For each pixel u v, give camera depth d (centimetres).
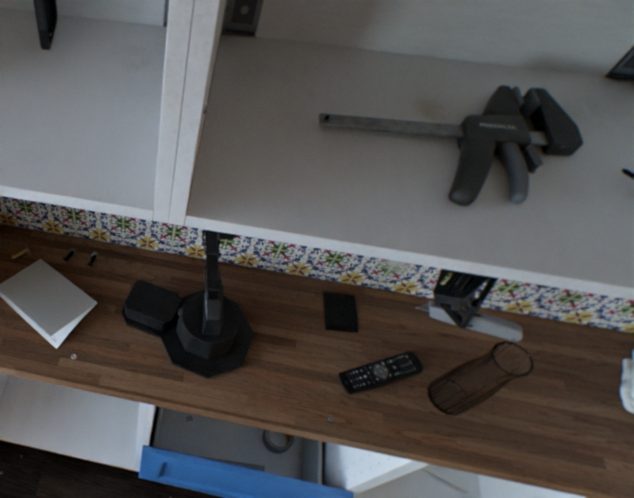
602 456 96.7
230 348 108.8
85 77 67.1
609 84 64.4
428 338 110.1
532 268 50.4
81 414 186.8
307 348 109.5
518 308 111.4
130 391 105.3
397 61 67.6
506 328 78.5
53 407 188.4
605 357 107.1
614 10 58.9
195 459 140.5
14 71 68.1
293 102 63.8
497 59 66.4
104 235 122.9
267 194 56.0
